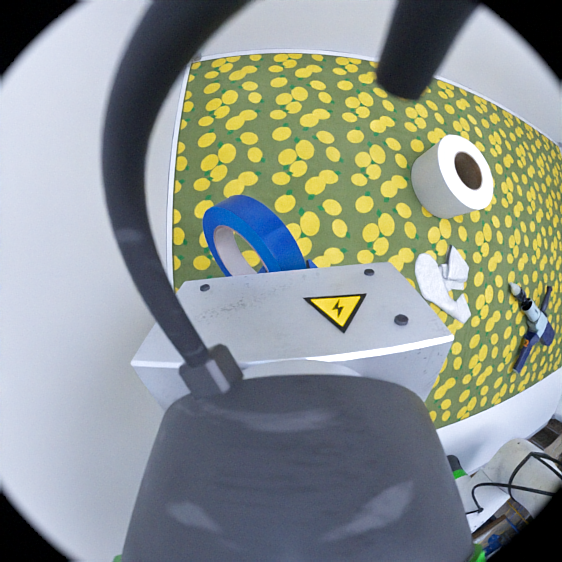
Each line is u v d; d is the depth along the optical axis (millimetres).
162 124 358
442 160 315
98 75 156
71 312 182
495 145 412
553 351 451
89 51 121
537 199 421
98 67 149
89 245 213
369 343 81
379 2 216
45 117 109
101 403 205
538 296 438
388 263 137
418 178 392
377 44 351
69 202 173
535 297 438
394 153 418
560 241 428
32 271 131
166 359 84
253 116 412
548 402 467
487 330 441
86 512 110
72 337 179
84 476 135
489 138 411
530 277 435
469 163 332
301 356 81
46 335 143
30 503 56
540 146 407
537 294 438
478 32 189
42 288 143
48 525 57
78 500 110
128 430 243
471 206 320
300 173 421
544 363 453
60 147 142
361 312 98
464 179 369
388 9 230
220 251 242
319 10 268
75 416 158
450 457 452
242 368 81
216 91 407
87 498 123
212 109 410
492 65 267
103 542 103
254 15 285
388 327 87
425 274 429
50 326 150
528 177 417
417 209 425
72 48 95
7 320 100
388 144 417
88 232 210
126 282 293
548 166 412
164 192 407
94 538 96
